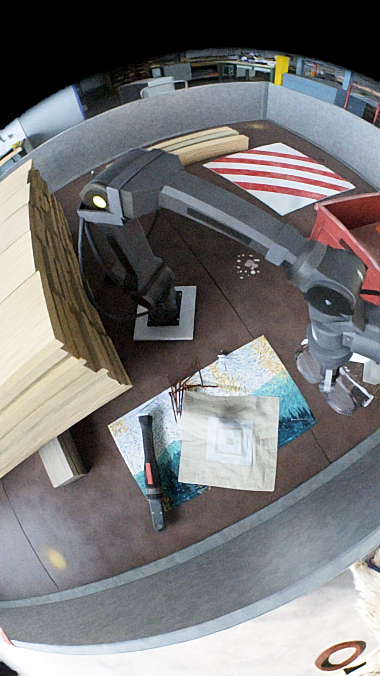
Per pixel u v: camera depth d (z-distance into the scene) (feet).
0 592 1.605
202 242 2.203
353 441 1.904
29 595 1.641
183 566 1.662
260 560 1.235
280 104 2.220
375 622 1.770
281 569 1.034
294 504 1.813
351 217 1.968
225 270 2.145
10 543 1.748
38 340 0.828
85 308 1.482
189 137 2.313
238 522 1.810
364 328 0.861
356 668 3.065
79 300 1.482
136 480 1.873
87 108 7.387
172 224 2.253
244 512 1.833
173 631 0.830
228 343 2.036
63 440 1.777
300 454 1.896
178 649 3.367
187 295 2.070
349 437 1.909
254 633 3.450
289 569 0.998
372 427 1.918
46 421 1.370
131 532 1.807
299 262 0.756
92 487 1.865
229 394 1.970
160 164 0.649
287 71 3.560
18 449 1.429
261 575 1.069
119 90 4.092
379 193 1.707
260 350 2.021
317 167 2.437
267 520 1.801
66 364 1.023
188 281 2.132
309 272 0.760
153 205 0.731
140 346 2.042
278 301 2.091
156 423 1.941
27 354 0.820
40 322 0.840
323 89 3.633
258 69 4.092
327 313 0.895
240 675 3.200
